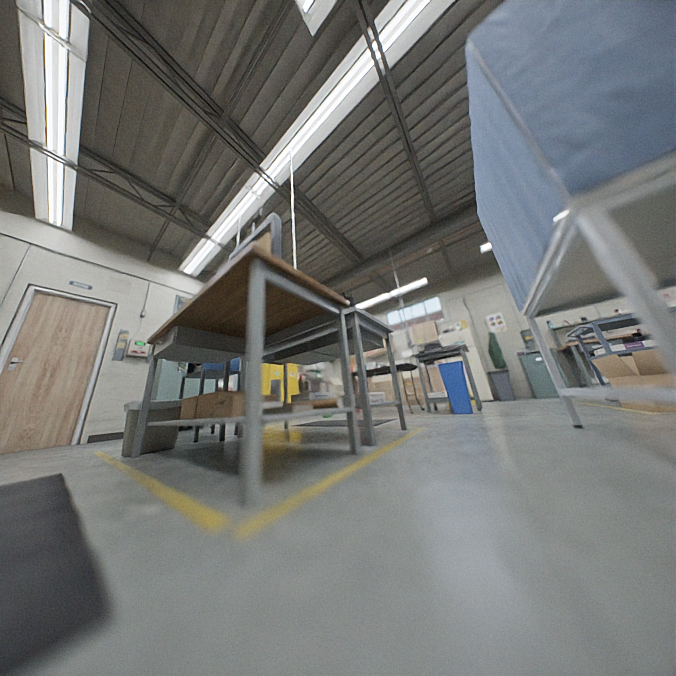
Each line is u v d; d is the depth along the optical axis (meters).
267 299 1.119
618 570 0.278
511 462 0.709
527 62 0.692
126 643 0.239
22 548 0.438
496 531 0.374
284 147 2.304
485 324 4.839
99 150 2.417
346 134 2.464
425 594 0.267
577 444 0.848
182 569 0.347
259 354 0.698
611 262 0.506
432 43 1.876
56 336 2.732
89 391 2.793
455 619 0.235
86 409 2.798
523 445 0.900
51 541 0.455
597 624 0.218
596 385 3.678
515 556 0.315
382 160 2.766
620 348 2.049
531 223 0.802
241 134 2.322
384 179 2.969
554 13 0.671
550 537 0.348
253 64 1.839
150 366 1.558
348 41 1.804
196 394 3.401
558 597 0.249
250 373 0.664
